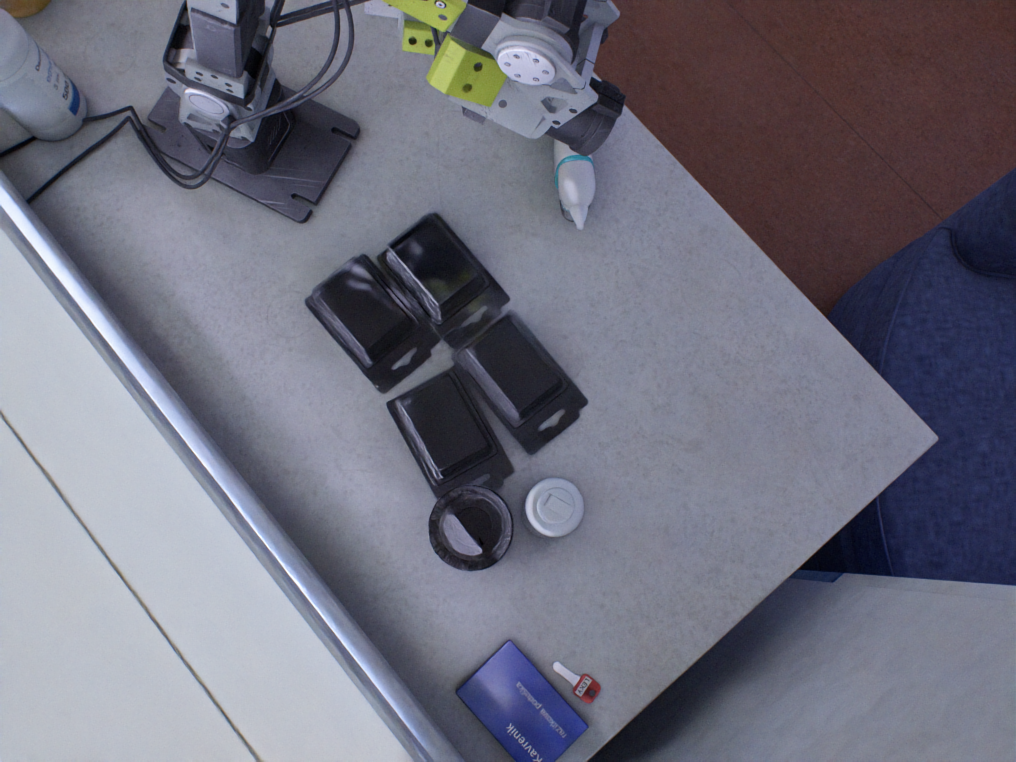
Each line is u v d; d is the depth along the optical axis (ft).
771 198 6.075
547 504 2.308
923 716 1.813
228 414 2.914
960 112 6.205
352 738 1.996
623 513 2.856
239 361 2.949
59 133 3.052
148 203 3.056
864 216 6.052
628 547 2.835
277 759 1.533
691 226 3.047
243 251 3.024
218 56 2.322
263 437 2.900
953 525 4.233
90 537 1.525
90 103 3.128
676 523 2.850
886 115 6.198
